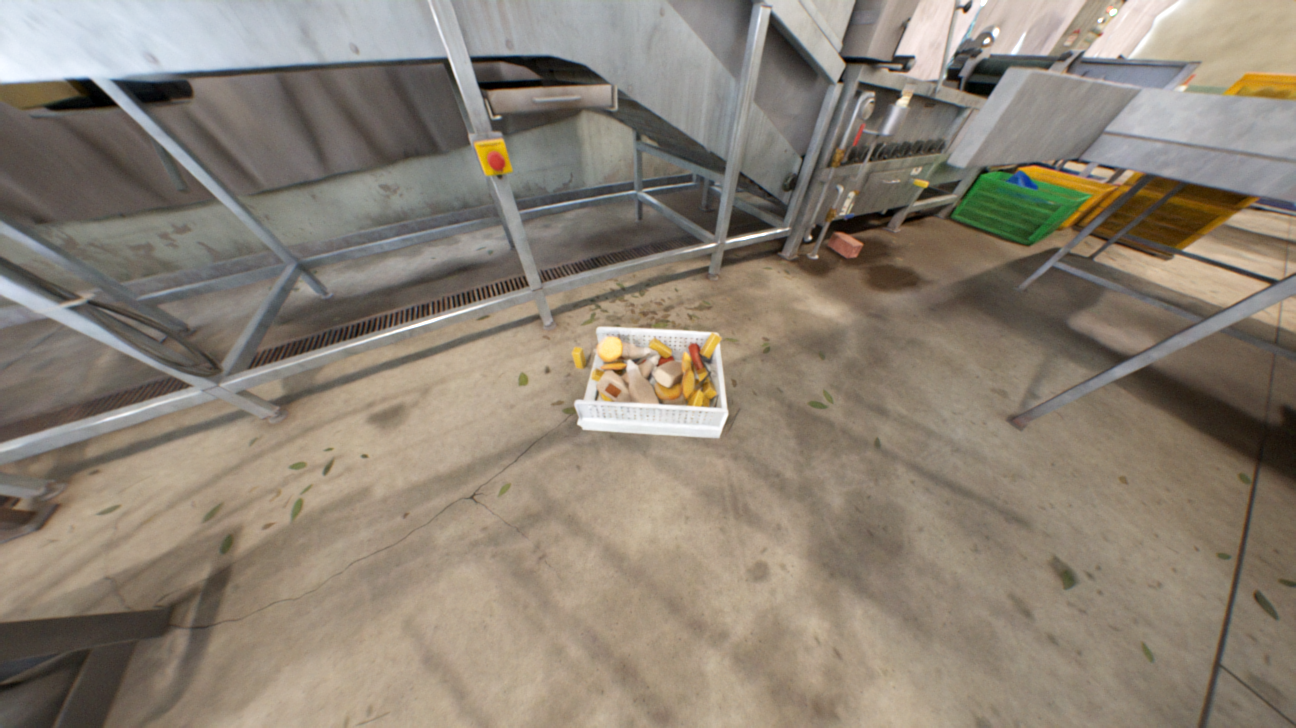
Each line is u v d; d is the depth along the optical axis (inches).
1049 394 37.81
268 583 22.88
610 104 28.05
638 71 28.02
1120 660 19.89
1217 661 19.65
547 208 60.25
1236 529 25.91
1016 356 42.90
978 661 20.22
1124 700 18.47
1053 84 15.10
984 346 44.30
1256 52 133.07
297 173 53.44
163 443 31.32
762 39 29.40
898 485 29.47
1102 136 21.69
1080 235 46.92
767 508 28.13
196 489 27.89
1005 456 31.56
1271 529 25.84
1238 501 27.78
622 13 24.30
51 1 13.02
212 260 56.15
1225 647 20.13
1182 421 34.89
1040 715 18.19
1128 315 51.64
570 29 23.61
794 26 29.73
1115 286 45.60
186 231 51.61
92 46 14.33
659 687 19.71
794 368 40.32
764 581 24.10
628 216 75.56
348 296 51.87
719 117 35.06
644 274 55.85
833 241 64.63
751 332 45.12
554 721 18.45
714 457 31.67
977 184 75.63
